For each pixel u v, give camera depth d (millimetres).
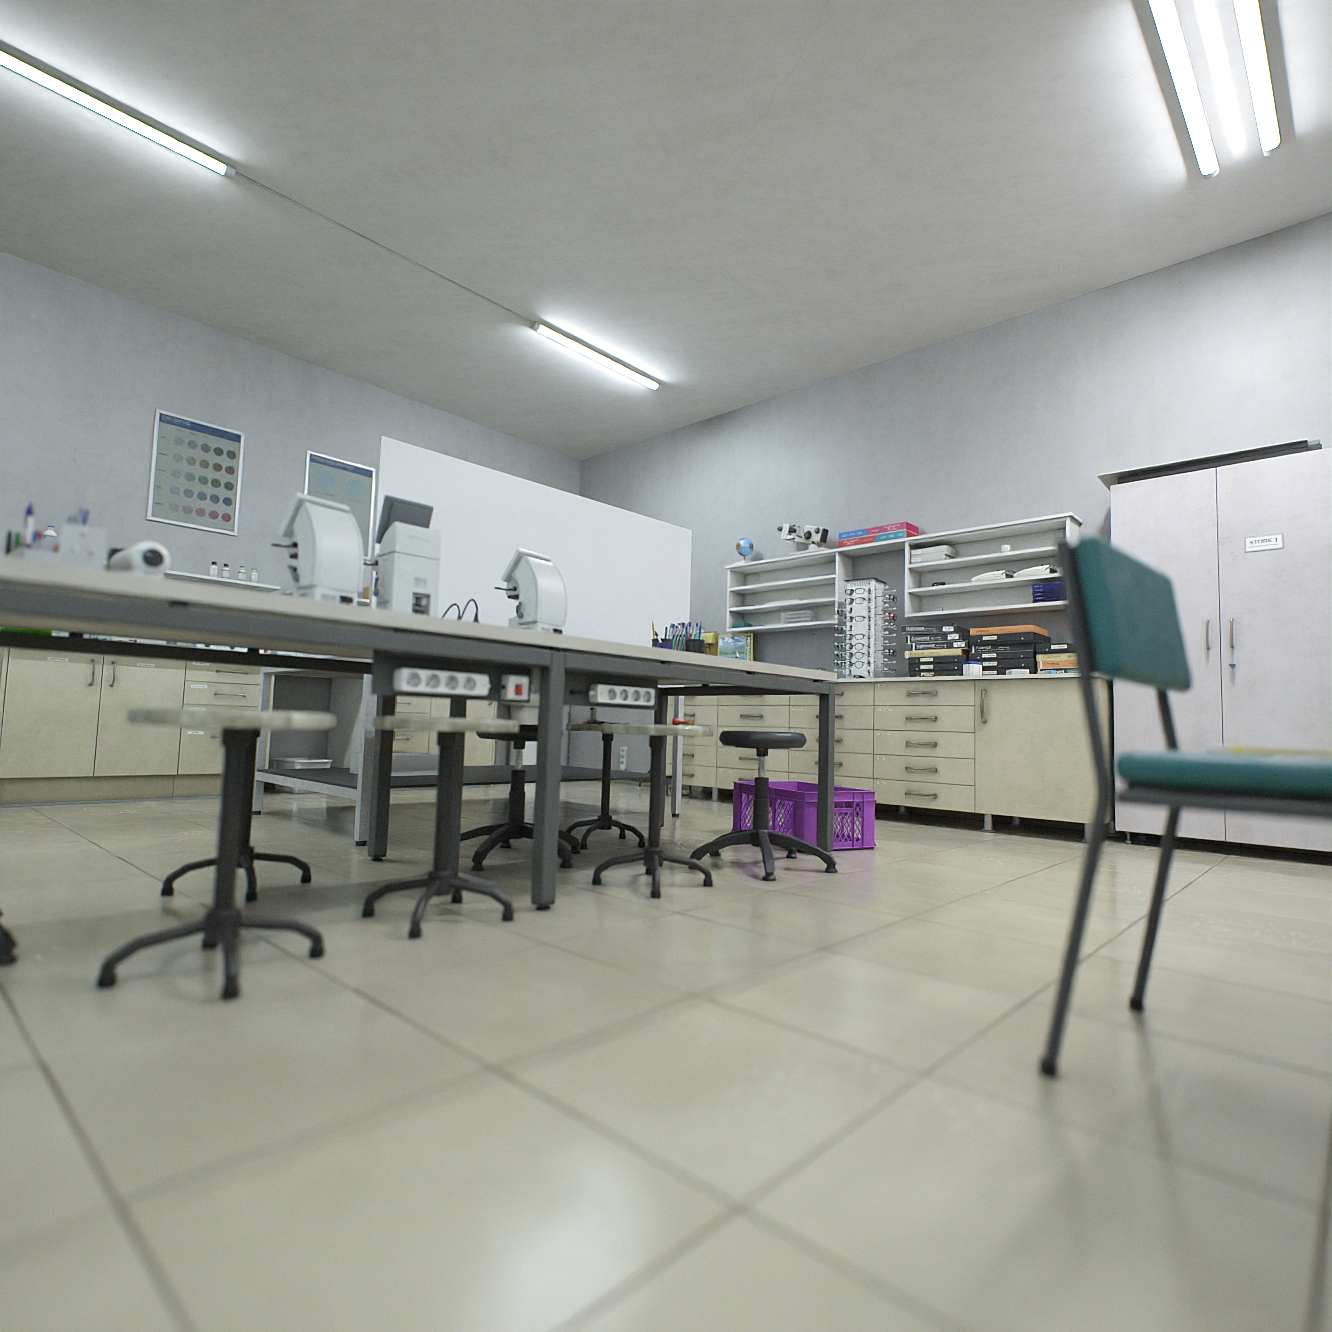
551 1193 827
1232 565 3571
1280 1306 692
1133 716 3799
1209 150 3337
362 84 3160
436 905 2103
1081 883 1139
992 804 4047
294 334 5243
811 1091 1080
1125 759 1110
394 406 6135
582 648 2189
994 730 4069
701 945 1792
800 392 5825
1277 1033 1349
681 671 2504
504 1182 844
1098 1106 1060
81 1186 815
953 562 4723
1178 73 2952
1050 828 4350
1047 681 3908
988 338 4863
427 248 4245
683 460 6612
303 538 2076
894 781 4432
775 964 1663
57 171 3724
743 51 2954
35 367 4482
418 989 1443
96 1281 680
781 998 1452
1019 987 1557
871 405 5400
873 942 1862
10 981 1420
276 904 2061
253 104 3280
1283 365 3828
